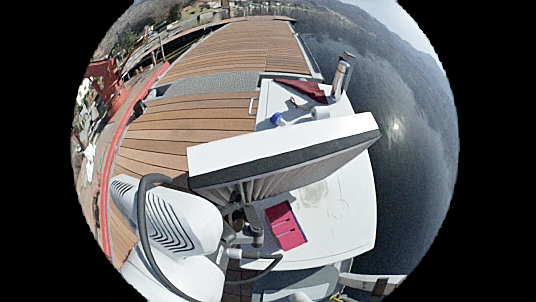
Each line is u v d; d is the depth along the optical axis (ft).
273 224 1.023
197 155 0.559
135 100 6.621
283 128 0.649
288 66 6.849
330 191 1.651
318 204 1.572
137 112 5.047
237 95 5.488
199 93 5.680
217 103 5.271
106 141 4.483
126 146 4.258
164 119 4.965
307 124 0.673
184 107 5.260
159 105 5.515
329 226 1.409
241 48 8.562
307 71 6.624
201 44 10.468
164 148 4.209
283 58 7.457
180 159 3.998
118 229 1.935
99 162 3.446
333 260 1.140
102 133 5.007
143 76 8.526
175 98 5.664
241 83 5.915
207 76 6.449
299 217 1.500
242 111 4.999
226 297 1.702
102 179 2.993
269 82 2.824
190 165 0.538
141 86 7.265
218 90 5.700
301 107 2.355
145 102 5.892
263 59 7.319
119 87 5.397
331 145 0.623
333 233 1.352
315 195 1.632
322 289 1.280
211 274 0.190
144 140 4.412
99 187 2.532
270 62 7.083
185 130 4.601
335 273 1.518
